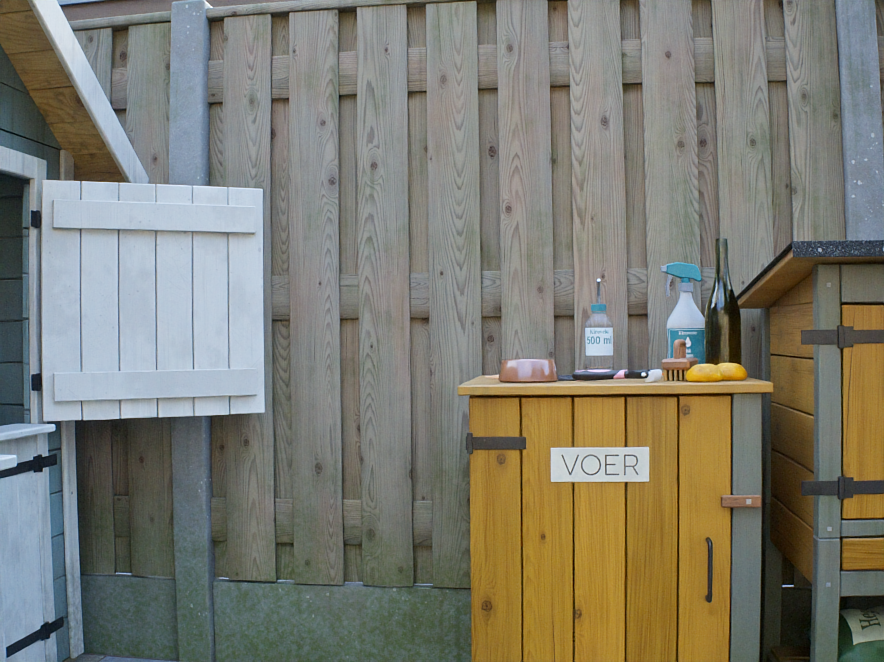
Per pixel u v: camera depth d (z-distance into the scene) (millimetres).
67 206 2428
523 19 2671
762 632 2467
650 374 2102
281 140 2788
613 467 2062
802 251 1809
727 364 2129
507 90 2675
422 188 2736
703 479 2044
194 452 2756
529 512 2090
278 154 2789
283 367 2784
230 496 2769
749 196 2592
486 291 2697
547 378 2166
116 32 2856
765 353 2460
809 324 2034
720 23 2603
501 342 2707
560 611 2081
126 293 2513
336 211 2734
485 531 2102
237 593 2772
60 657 2529
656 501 2056
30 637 2343
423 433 2733
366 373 2721
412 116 2741
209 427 2798
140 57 2811
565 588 2080
